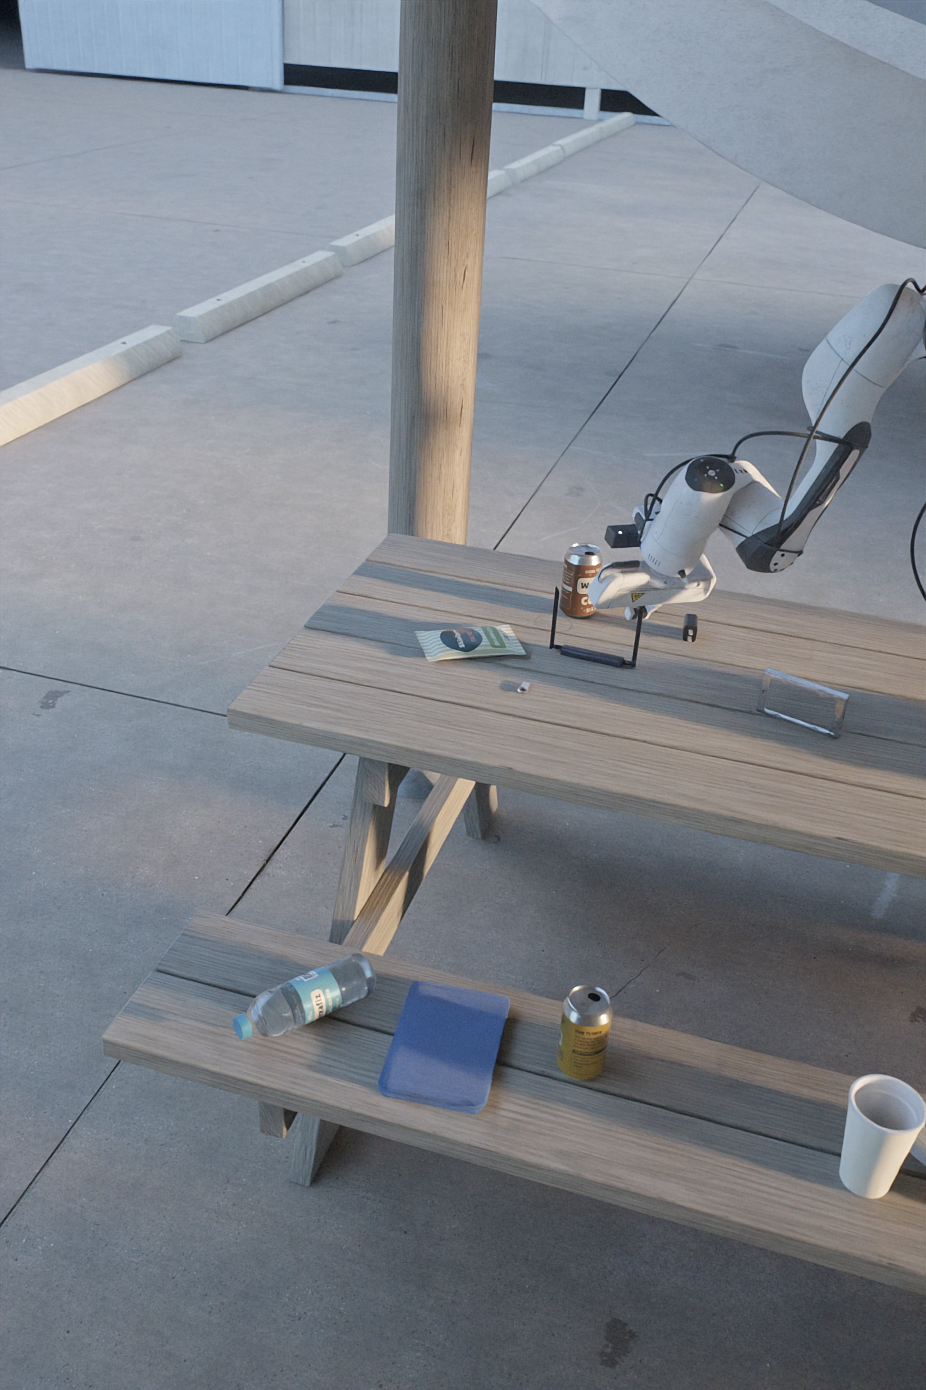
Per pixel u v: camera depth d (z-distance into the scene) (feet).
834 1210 4.988
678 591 6.435
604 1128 5.283
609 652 6.879
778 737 6.196
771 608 7.462
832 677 6.759
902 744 6.197
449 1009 5.766
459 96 7.357
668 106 15.569
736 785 5.809
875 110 14.168
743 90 14.885
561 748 6.009
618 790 5.730
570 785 5.789
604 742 6.075
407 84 7.406
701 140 15.699
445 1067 5.462
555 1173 5.115
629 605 6.417
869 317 5.417
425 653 6.698
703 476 5.779
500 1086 5.453
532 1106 5.366
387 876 6.857
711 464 5.821
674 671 6.729
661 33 14.916
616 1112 5.361
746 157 15.578
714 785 5.800
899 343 5.407
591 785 5.758
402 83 7.458
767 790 5.786
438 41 7.208
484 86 7.413
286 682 6.422
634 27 15.058
